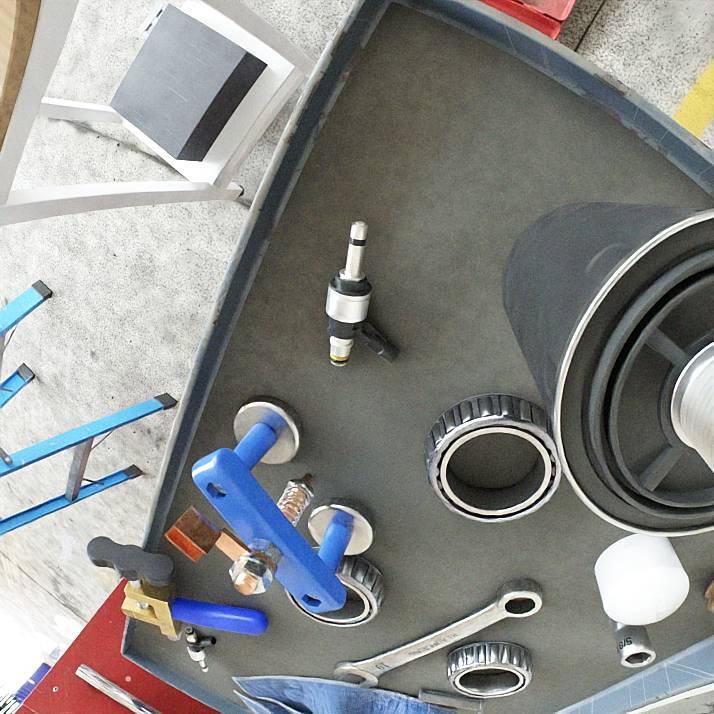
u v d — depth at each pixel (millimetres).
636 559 202
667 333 69
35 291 1284
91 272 1260
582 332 71
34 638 3356
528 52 139
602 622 253
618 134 147
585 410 79
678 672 245
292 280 209
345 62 159
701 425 62
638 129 143
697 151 124
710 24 647
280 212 196
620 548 217
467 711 341
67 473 1740
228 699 457
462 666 275
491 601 265
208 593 341
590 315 69
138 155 1068
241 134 799
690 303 65
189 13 707
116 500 1703
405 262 193
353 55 159
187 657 423
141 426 1467
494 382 205
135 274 1221
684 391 70
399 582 276
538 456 214
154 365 1338
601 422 79
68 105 666
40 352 1474
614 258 74
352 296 182
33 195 428
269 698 396
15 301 1197
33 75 294
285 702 404
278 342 224
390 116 169
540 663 286
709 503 74
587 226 101
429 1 136
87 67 984
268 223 196
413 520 250
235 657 387
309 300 211
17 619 3251
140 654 454
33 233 1263
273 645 354
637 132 144
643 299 66
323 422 237
